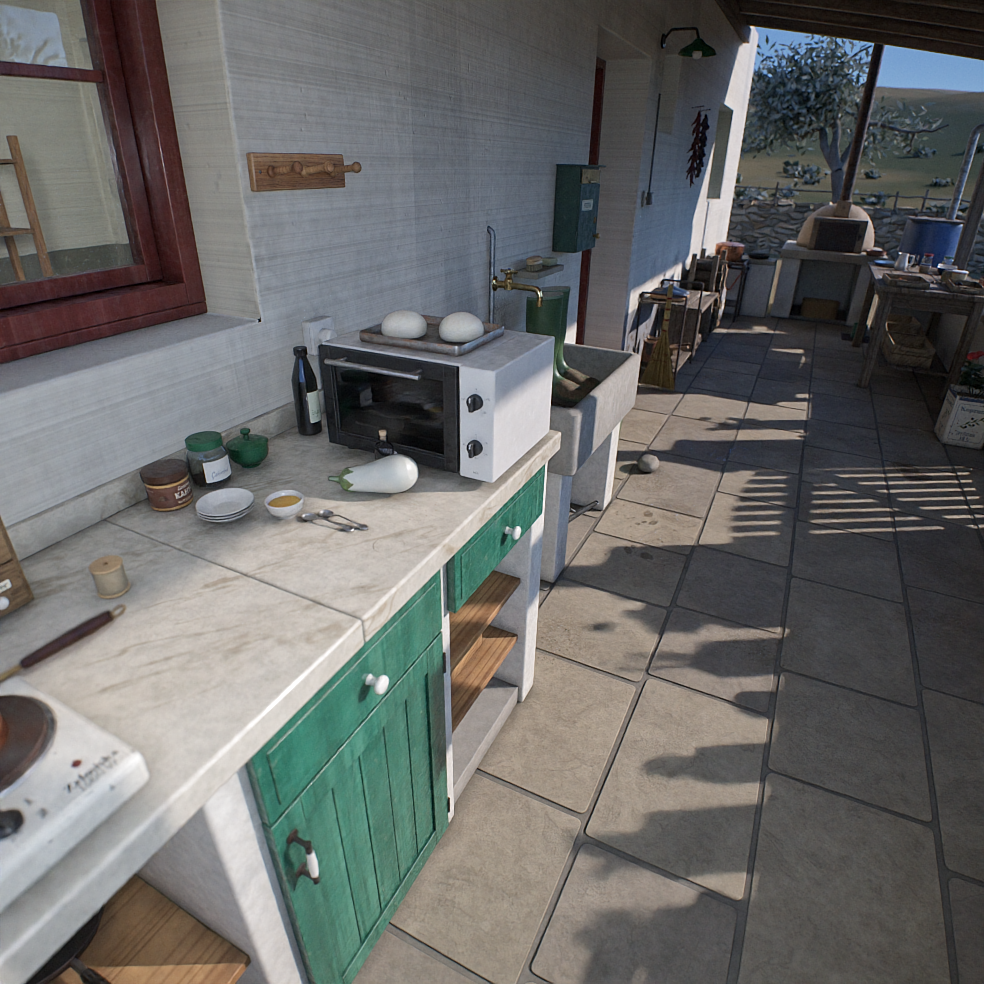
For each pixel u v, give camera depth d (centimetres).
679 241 539.3
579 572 251.2
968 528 286.2
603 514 293.9
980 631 220.4
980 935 129.0
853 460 352.5
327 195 148.9
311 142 140.3
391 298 182.1
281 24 124.8
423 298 197.4
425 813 133.1
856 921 132.7
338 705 89.9
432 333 136.9
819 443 373.8
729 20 524.8
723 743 176.7
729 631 220.1
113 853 57.9
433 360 119.9
